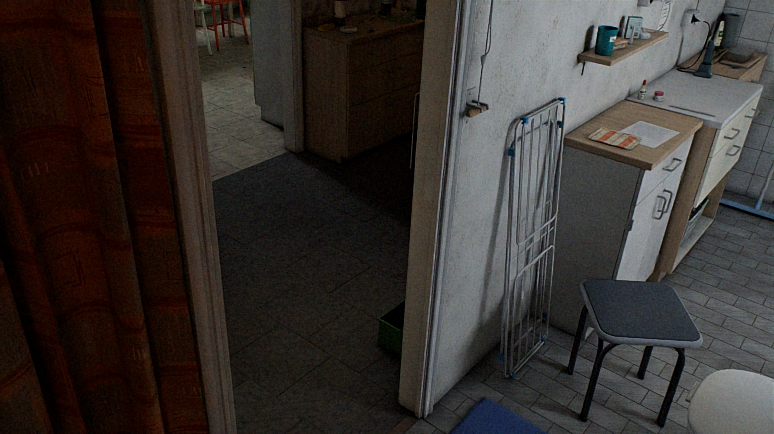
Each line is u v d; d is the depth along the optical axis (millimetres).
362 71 3946
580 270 2649
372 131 4234
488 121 1972
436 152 1858
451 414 2374
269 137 4529
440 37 1708
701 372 2625
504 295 2381
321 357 2609
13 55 945
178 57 1042
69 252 1126
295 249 3294
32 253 1013
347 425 2310
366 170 4129
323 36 3878
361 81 3971
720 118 2730
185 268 1210
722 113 2784
